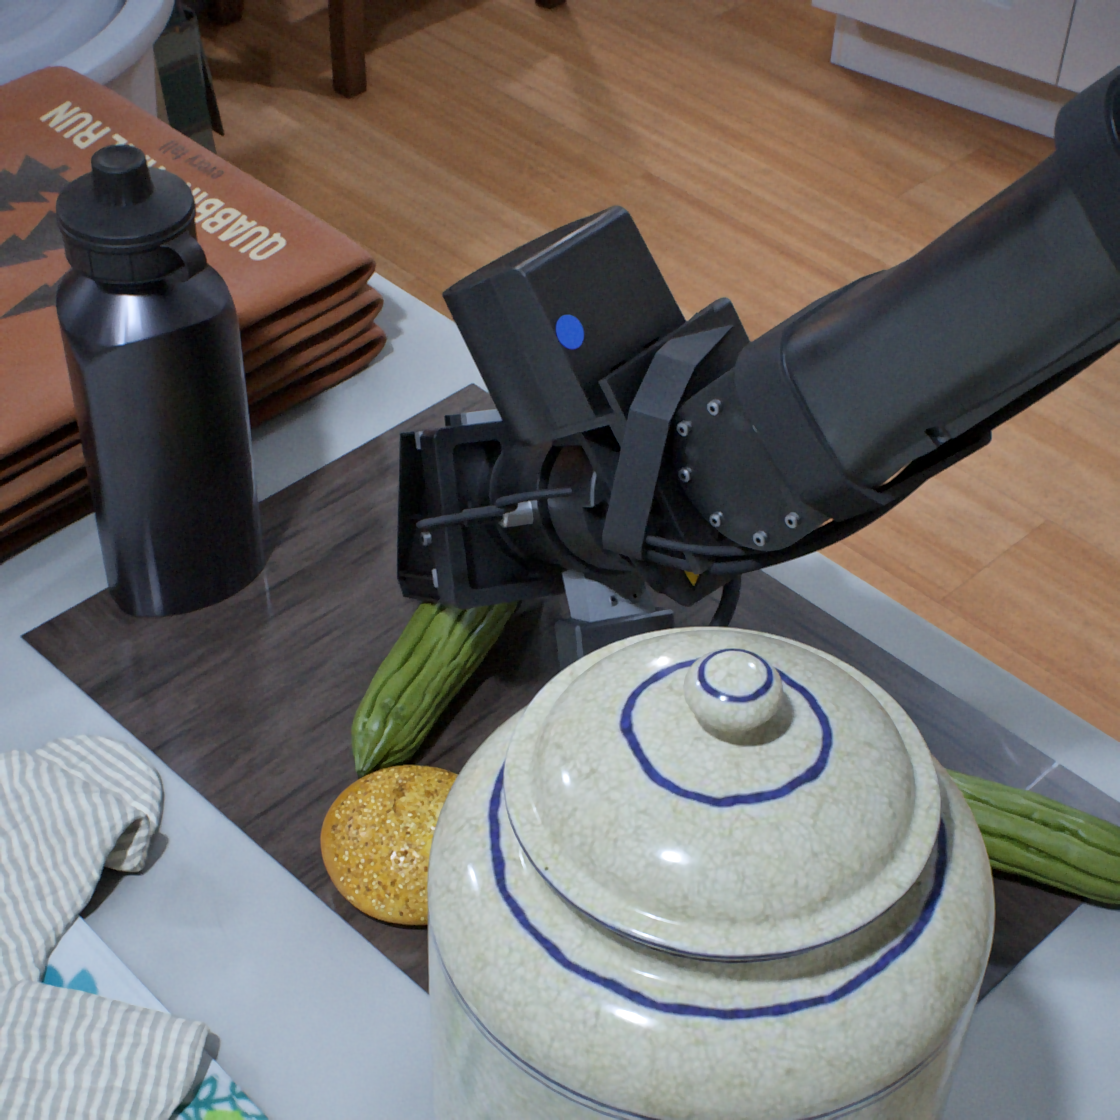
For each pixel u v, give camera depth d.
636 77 2.758
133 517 0.869
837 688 0.542
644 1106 0.518
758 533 0.668
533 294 0.672
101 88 1.117
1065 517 2.129
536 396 0.698
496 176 2.572
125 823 0.787
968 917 0.544
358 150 2.607
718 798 0.510
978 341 0.556
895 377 0.584
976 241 0.540
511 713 0.876
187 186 0.805
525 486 0.757
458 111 2.682
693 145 2.637
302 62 2.764
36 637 0.901
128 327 0.804
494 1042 0.539
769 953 0.502
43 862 0.793
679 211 2.525
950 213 2.538
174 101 2.453
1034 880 0.817
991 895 0.559
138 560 0.887
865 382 0.592
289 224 1.026
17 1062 0.726
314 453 0.999
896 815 0.522
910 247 2.481
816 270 2.441
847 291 0.627
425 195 2.536
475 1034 0.548
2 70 1.631
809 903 0.506
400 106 2.688
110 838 0.784
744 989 0.518
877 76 2.772
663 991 0.517
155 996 0.768
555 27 2.852
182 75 2.445
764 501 0.660
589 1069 0.518
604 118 2.679
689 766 0.515
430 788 0.796
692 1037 0.512
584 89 2.732
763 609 0.926
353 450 1.000
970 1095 0.746
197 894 0.803
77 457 0.927
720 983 0.517
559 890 0.514
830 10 2.644
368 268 1.013
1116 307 0.522
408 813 0.785
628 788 0.514
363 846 0.781
